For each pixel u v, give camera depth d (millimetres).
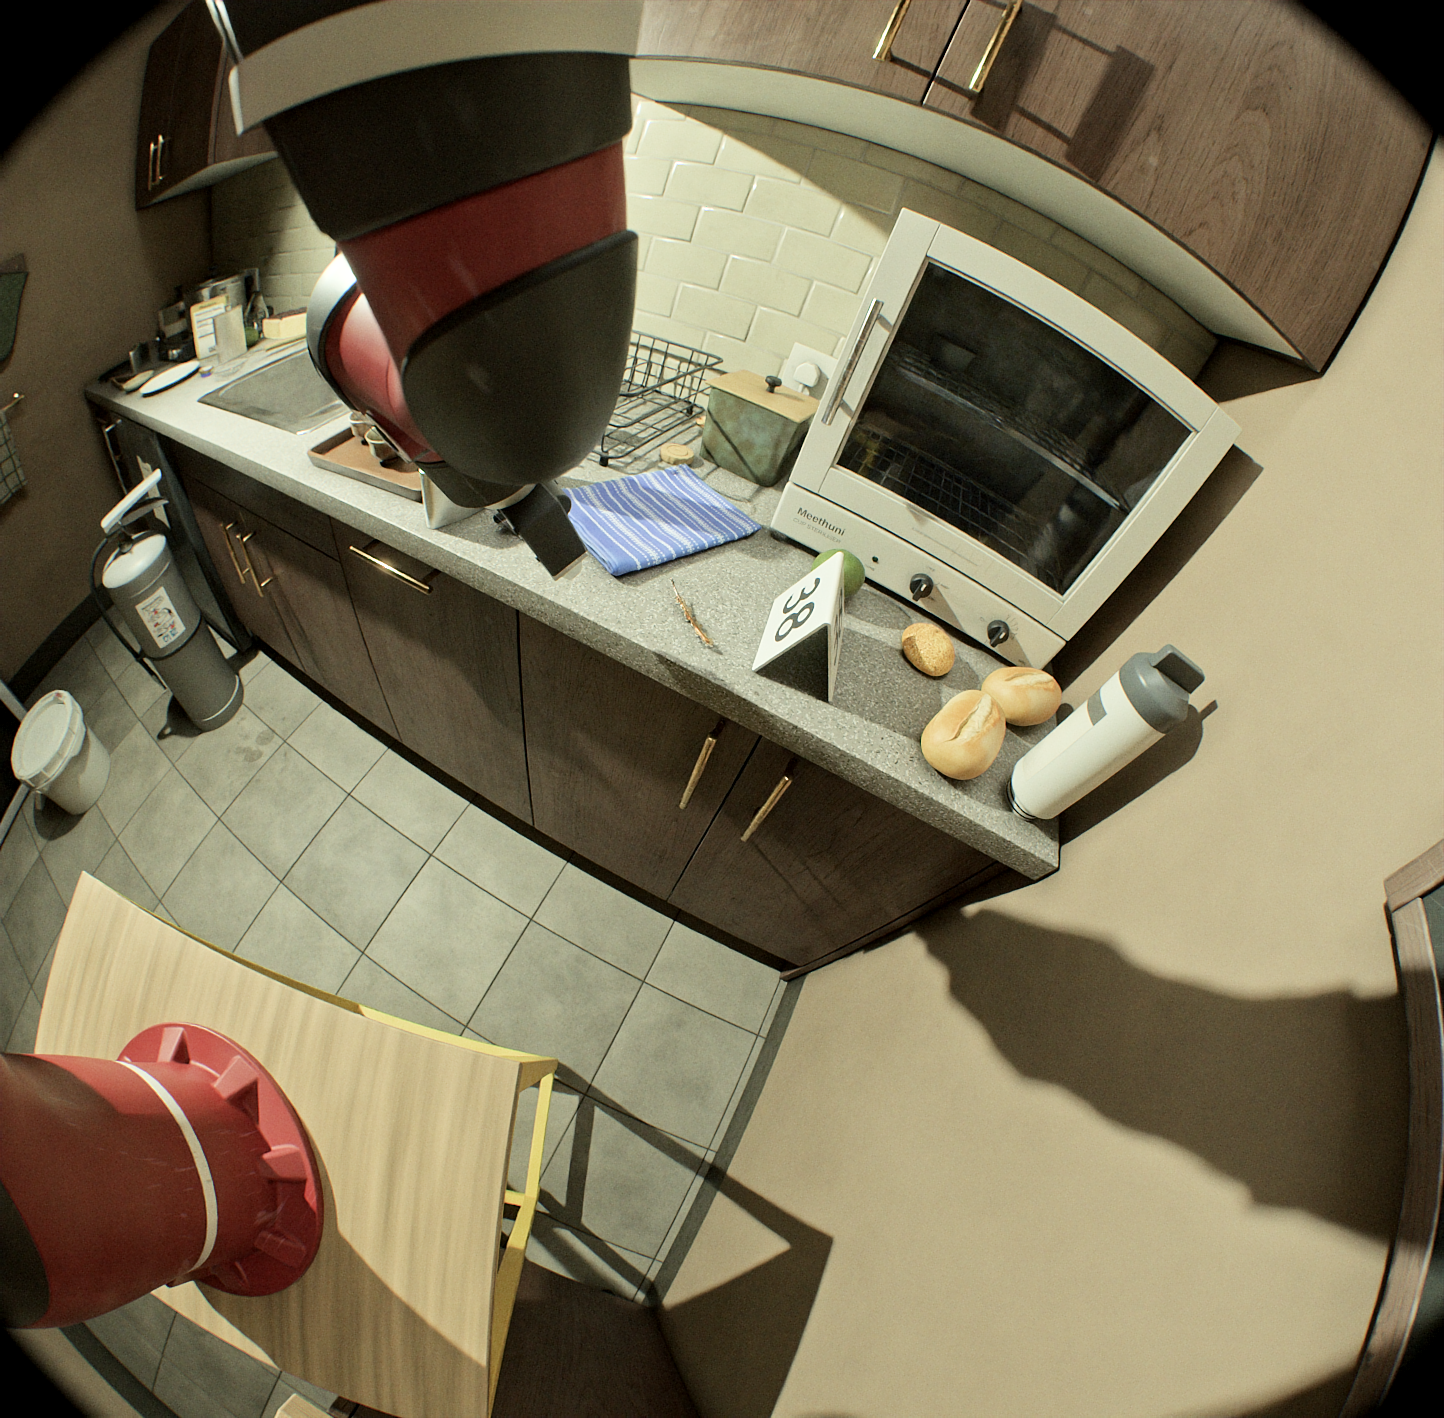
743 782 686
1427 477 116
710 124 467
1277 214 133
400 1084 260
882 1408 189
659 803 814
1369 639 190
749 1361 358
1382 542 175
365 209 54
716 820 783
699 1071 1062
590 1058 1018
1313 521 259
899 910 772
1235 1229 113
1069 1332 147
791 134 455
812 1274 422
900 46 185
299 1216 172
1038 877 528
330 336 145
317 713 1258
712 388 674
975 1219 307
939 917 721
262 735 1163
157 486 750
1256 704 307
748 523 665
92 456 764
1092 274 459
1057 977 421
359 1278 166
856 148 448
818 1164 596
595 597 536
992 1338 189
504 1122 269
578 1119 933
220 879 925
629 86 59
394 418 154
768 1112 864
